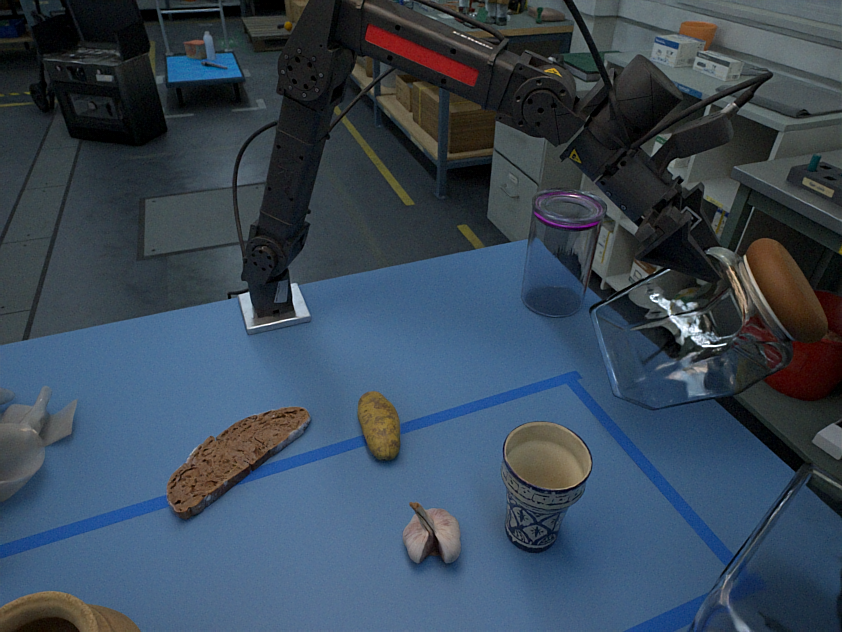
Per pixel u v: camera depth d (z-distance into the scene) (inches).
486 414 28.18
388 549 22.41
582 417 28.12
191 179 125.10
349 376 30.18
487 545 22.61
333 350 31.83
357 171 129.95
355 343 32.34
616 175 22.94
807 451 58.21
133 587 21.05
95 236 104.72
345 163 133.51
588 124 22.71
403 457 26.00
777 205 53.78
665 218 21.31
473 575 21.62
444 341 32.60
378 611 20.50
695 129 20.98
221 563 21.84
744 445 26.87
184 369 30.41
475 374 30.46
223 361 30.96
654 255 23.08
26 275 94.09
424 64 22.91
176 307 87.82
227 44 184.43
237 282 93.50
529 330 33.53
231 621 20.15
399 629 20.02
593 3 96.96
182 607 20.50
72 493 24.21
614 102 21.20
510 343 32.55
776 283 21.17
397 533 22.96
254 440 25.96
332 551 22.30
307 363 30.94
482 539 22.81
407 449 26.37
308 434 26.98
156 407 28.20
